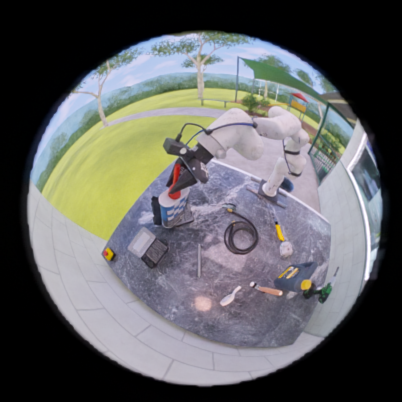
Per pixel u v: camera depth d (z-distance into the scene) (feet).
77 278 0.745
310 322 1.291
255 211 2.565
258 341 0.996
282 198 2.737
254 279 1.842
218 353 0.818
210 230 2.377
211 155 0.804
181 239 2.291
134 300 1.676
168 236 2.321
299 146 1.243
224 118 0.645
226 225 2.422
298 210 2.543
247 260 2.045
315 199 5.567
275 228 2.339
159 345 0.683
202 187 2.918
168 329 1.281
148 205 2.696
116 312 0.897
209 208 2.625
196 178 0.822
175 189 0.921
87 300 0.575
